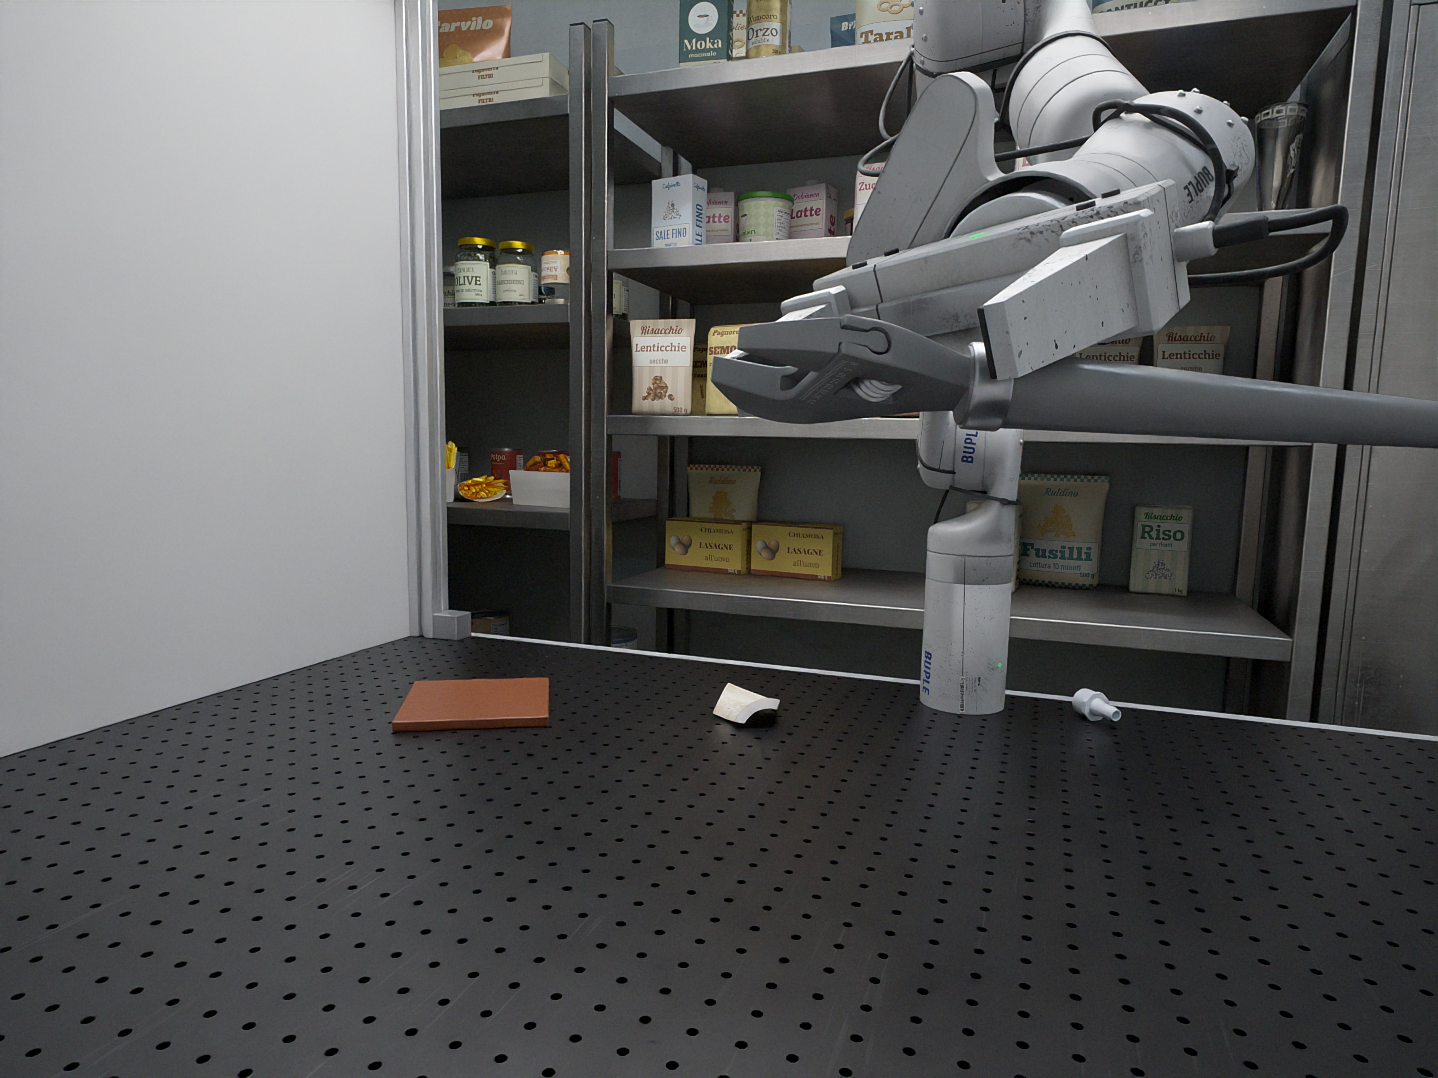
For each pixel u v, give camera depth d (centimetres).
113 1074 40.6
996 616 95.9
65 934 51.7
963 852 64.2
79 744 82.7
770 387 27.6
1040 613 145.6
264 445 103.5
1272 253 136.3
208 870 59.5
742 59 147.6
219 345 97.2
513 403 220.4
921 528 190.2
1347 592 128.4
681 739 87.1
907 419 144.7
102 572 86.5
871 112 160.7
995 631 96.1
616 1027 44.4
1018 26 65.2
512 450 203.3
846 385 27.0
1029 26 65.2
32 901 55.2
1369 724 129.3
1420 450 123.8
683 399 163.1
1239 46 131.8
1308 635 128.7
